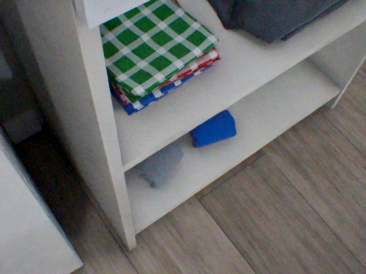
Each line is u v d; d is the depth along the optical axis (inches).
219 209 36.08
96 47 13.11
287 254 34.53
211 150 34.91
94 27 12.39
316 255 34.61
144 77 21.77
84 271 32.98
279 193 37.08
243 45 25.61
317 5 25.54
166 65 22.22
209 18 26.52
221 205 36.26
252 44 25.69
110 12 11.27
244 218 35.82
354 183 37.94
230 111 36.84
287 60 25.25
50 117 31.99
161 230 34.93
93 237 34.32
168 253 34.05
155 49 22.93
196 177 33.68
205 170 34.02
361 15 27.48
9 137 37.40
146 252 33.99
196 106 23.32
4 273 22.72
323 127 40.61
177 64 22.32
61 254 26.03
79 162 30.72
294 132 40.15
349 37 34.64
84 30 12.22
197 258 33.99
